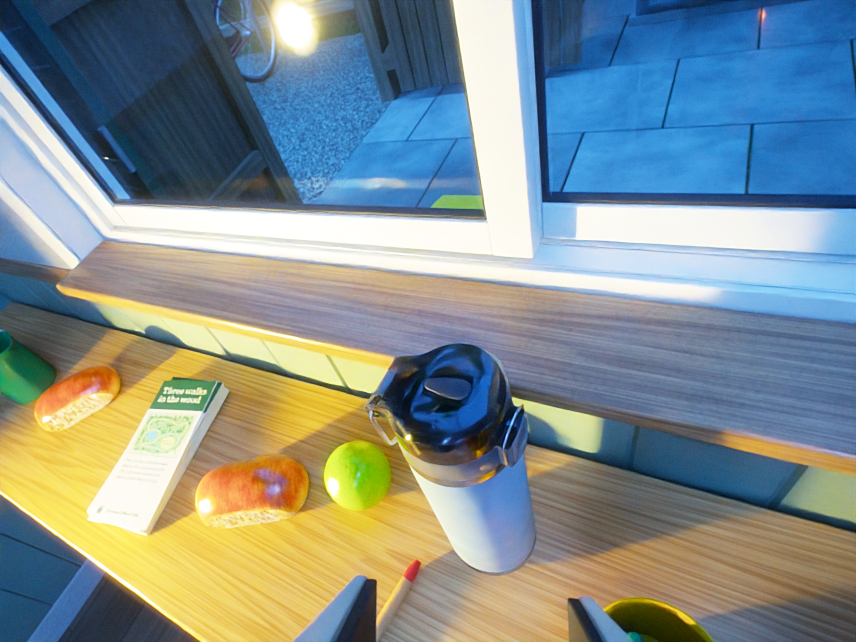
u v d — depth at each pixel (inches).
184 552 22.09
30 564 51.71
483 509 12.86
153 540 23.03
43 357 36.46
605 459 19.21
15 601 51.00
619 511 17.52
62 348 36.42
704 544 16.09
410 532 19.42
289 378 27.01
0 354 30.52
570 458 19.28
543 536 17.79
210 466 24.78
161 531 23.21
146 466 24.89
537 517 18.27
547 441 20.20
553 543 17.54
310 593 19.14
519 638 16.06
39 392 33.06
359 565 19.23
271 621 18.93
